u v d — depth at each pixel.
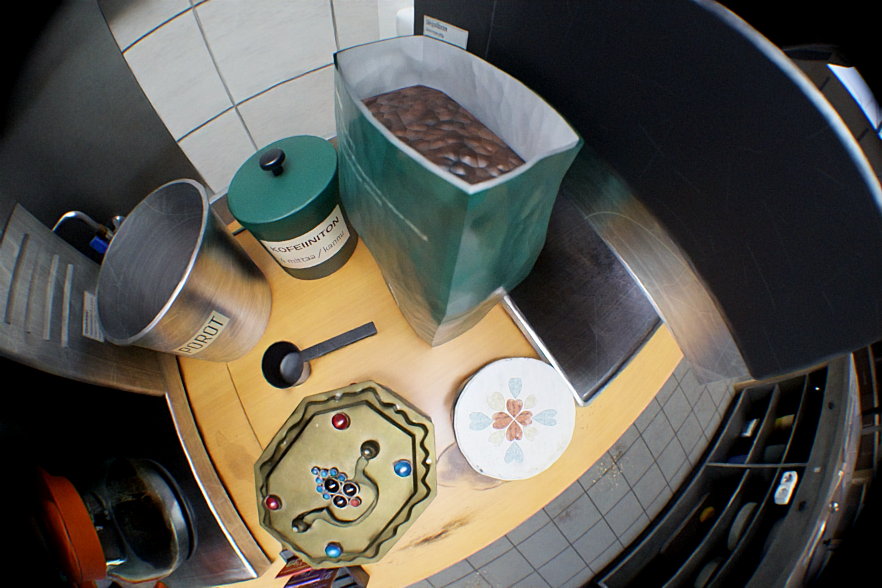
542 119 0.118
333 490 0.167
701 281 0.103
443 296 0.143
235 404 0.282
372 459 0.186
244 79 0.229
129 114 0.150
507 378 0.256
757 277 0.071
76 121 0.093
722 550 0.437
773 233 0.057
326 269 0.334
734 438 0.902
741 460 0.754
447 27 0.147
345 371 0.310
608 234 0.155
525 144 0.139
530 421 0.241
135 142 0.181
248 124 0.285
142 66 0.123
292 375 0.302
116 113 0.134
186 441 0.219
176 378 0.263
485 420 0.241
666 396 1.133
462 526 0.246
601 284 0.344
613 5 0.062
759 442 0.662
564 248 0.361
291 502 0.165
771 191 0.052
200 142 0.255
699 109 0.064
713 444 0.972
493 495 0.262
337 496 0.167
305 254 0.289
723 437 0.914
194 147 0.254
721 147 0.064
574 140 0.104
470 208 0.091
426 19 0.155
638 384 0.314
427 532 0.242
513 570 0.816
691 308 0.118
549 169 0.105
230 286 0.231
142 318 0.213
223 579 0.147
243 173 0.244
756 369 0.080
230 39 0.174
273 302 0.336
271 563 0.203
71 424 0.114
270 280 0.347
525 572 0.808
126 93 0.129
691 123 0.071
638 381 0.315
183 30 0.127
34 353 0.060
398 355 0.320
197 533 0.168
